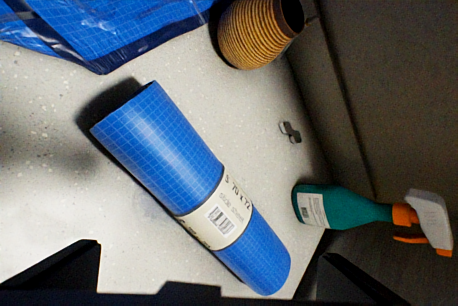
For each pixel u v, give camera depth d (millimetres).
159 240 281
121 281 250
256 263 299
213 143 344
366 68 432
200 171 244
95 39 244
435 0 334
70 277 74
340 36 427
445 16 338
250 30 302
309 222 459
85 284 83
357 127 504
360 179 548
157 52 292
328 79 462
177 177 231
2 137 195
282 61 473
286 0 314
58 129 221
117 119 199
